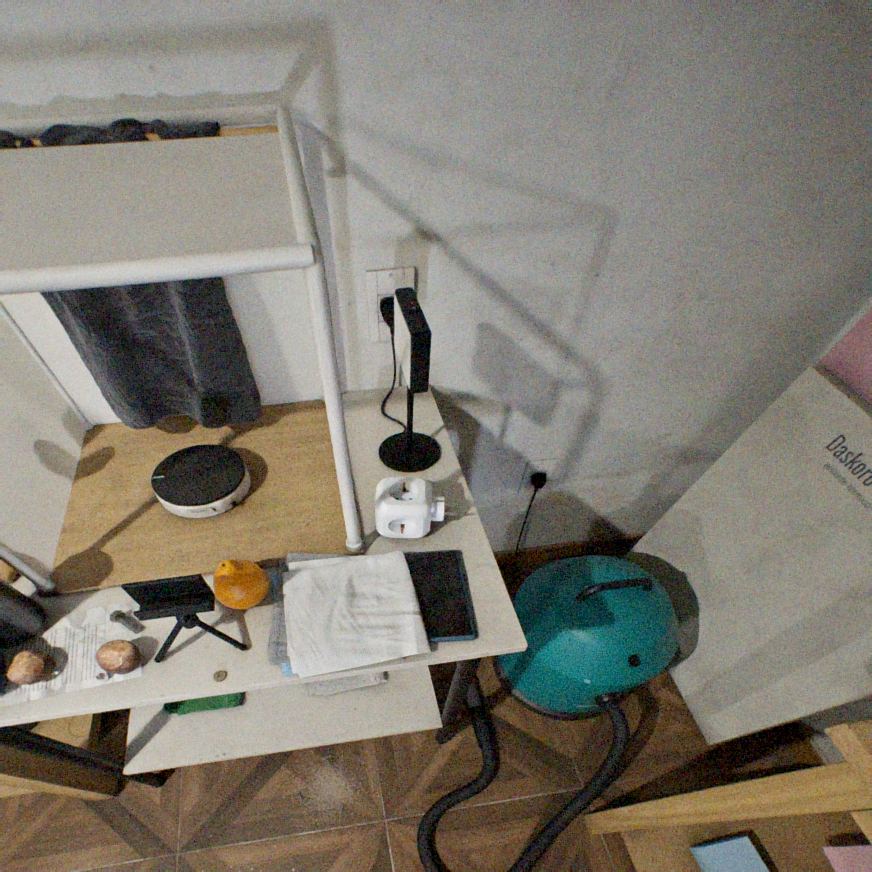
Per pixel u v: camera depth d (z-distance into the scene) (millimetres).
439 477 787
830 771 496
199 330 667
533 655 1045
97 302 638
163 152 487
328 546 705
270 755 1258
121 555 706
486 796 1189
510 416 1036
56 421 772
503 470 1185
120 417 782
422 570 676
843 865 880
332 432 507
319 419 863
